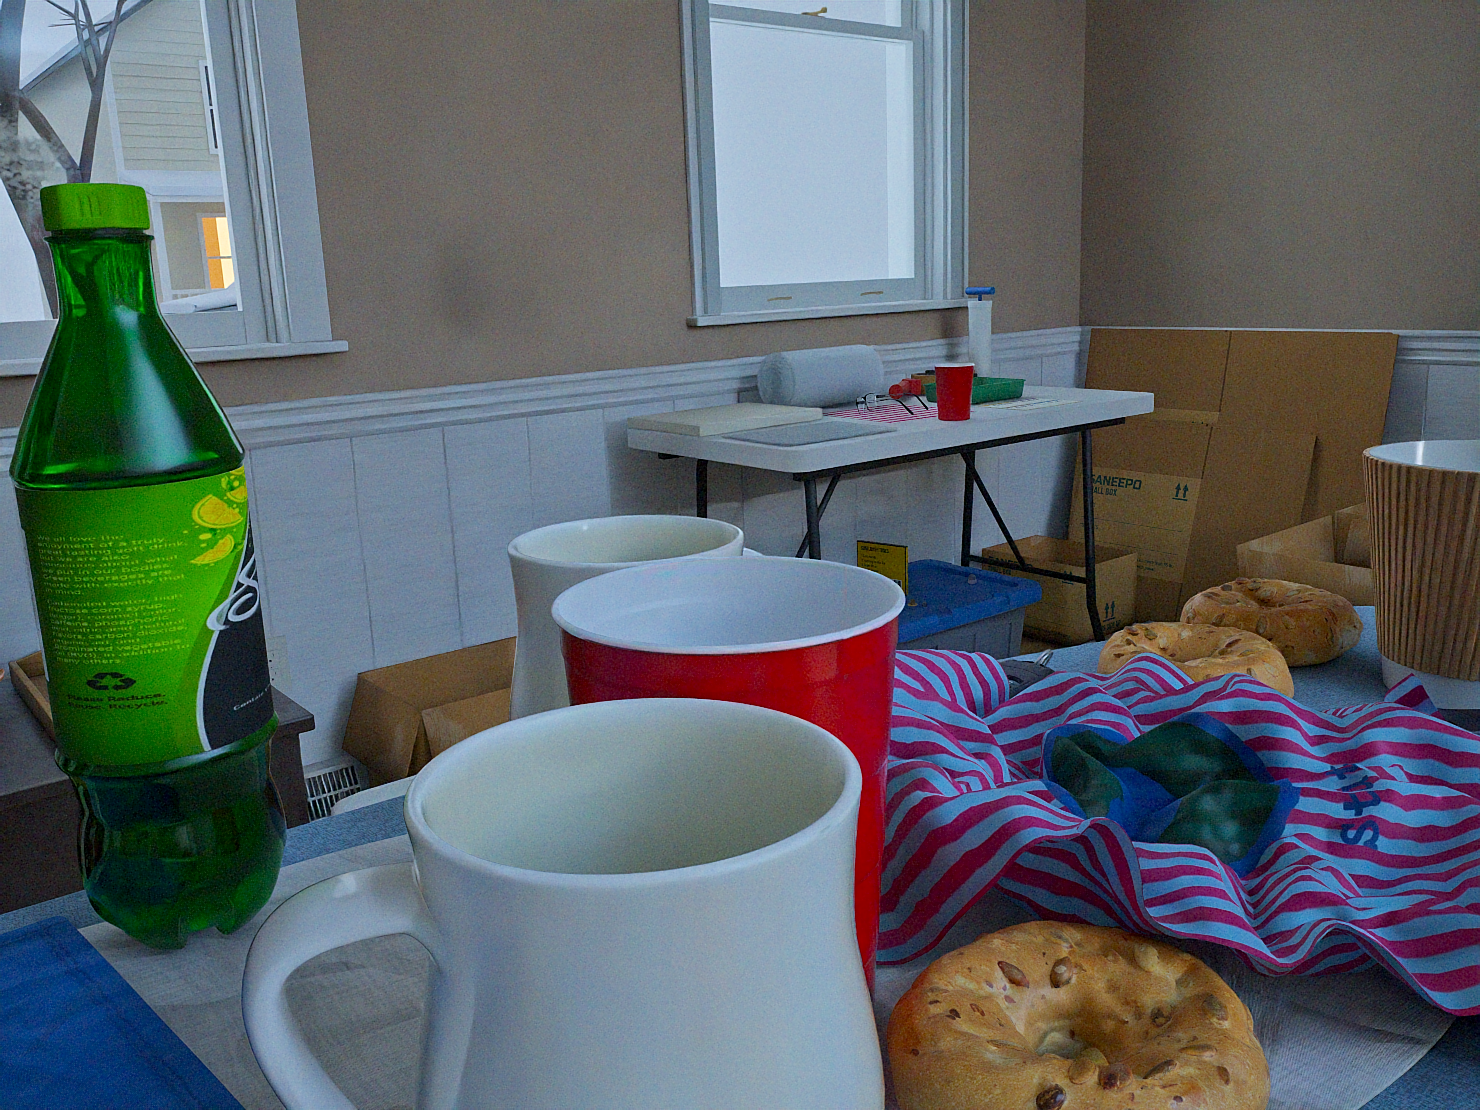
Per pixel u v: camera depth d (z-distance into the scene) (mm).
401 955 377
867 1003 230
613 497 2929
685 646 270
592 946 191
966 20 3424
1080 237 3905
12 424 2141
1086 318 3940
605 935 190
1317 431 3316
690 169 2924
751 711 259
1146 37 3619
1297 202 3353
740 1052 199
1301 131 3314
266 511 2424
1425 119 3071
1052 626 3525
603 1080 196
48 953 382
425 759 2294
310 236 2395
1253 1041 285
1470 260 3044
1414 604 548
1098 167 3815
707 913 192
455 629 2720
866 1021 227
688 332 3010
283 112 2330
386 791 1961
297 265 2387
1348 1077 305
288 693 2506
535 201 2702
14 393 2136
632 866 273
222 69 2327
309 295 2410
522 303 2719
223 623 365
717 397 3080
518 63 2630
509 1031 200
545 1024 196
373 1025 342
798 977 205
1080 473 3879
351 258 2468
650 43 2825
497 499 2738
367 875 220
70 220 341
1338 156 3249
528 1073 199
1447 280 3092
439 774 235
